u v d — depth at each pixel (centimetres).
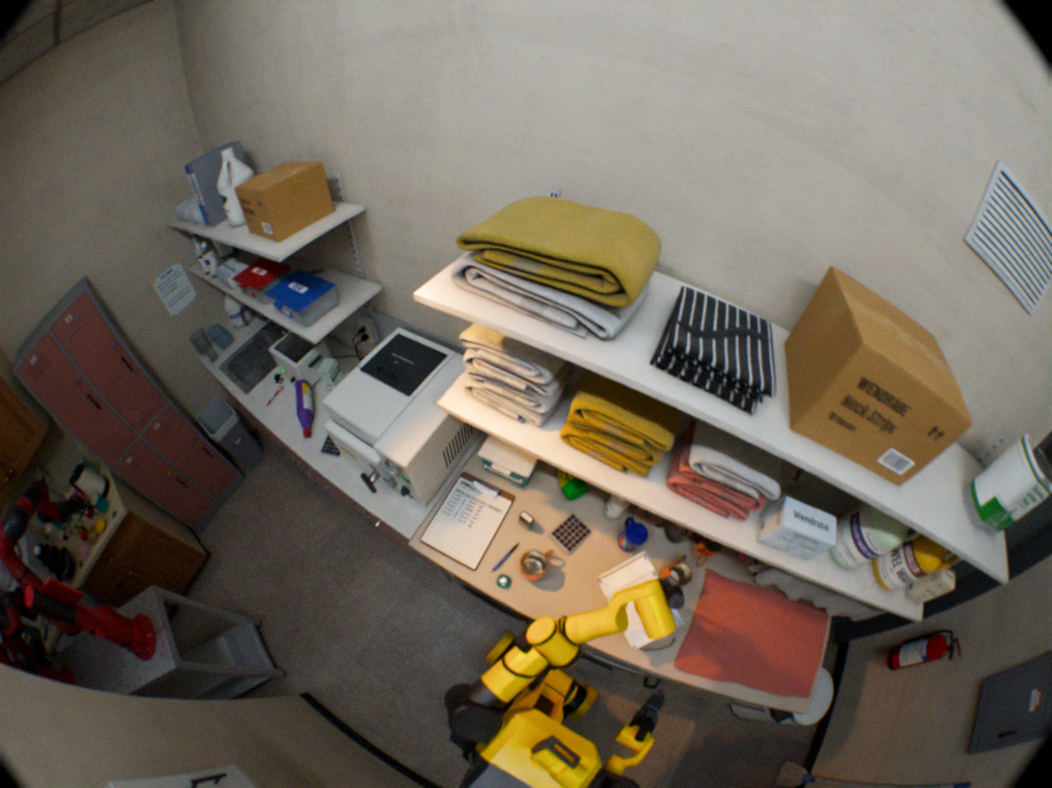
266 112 87.2
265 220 83.6
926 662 64.6
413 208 95.4
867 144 31.1
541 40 47.5
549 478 135.5
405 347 128.5
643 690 151.5
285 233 88.2
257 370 188.8
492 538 120.2
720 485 69.6
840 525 64.7
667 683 134.6
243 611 162.4
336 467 135.2
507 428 87.9
